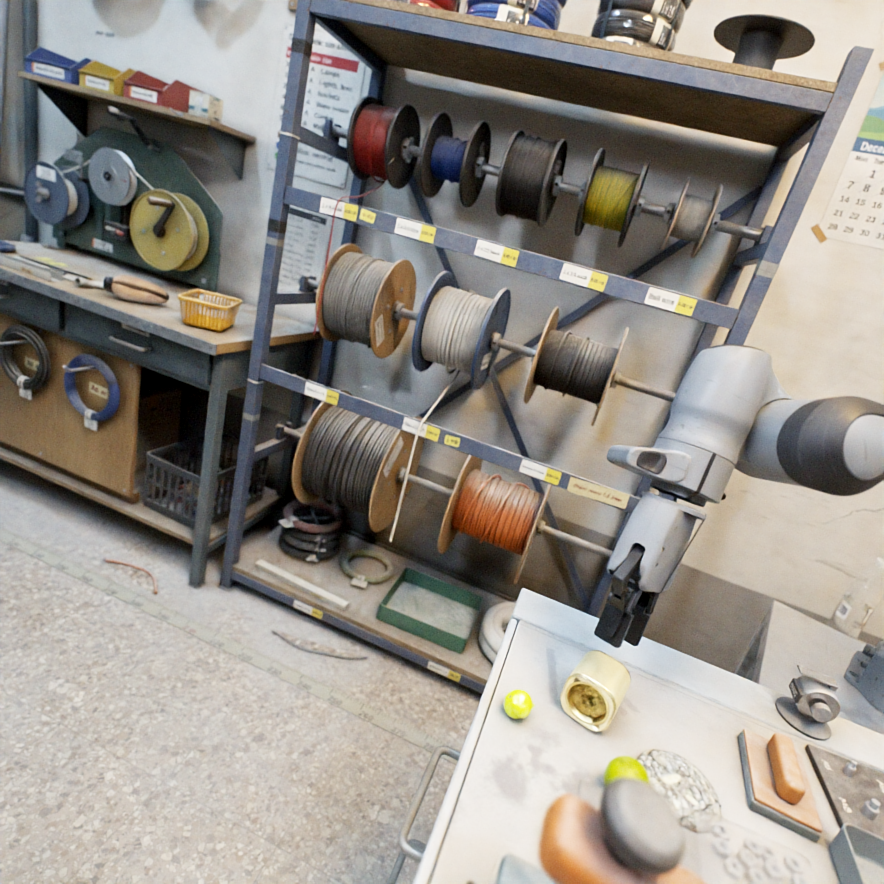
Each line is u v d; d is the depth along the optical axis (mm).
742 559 1781
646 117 1505
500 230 1743
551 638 759
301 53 1325
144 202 1848
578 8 1528
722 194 1539
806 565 1727
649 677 734
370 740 1466
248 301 2083
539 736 596
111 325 1636
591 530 1909
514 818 502
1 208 2326
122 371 1723
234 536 1787
